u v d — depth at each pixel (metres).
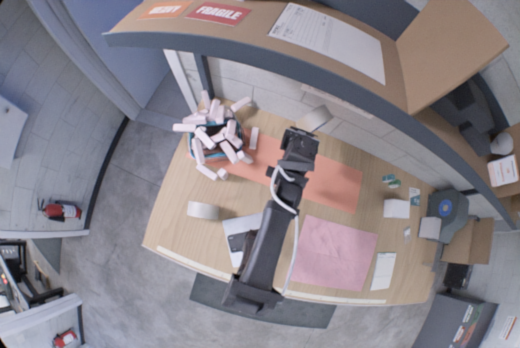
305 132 0.473
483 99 0.166
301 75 0.224
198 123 0.686
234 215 0.718
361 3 0.228
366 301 0.680
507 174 0.177
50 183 0.778
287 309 1.407
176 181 0.721
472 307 0.784
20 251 0.864
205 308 1.335
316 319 1.400
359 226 0.762
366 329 1.395
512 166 0.158
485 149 0.209
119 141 1.577
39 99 0.504
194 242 0.676
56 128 0.745
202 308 1.331
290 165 0.369
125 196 1.471
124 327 1.123
